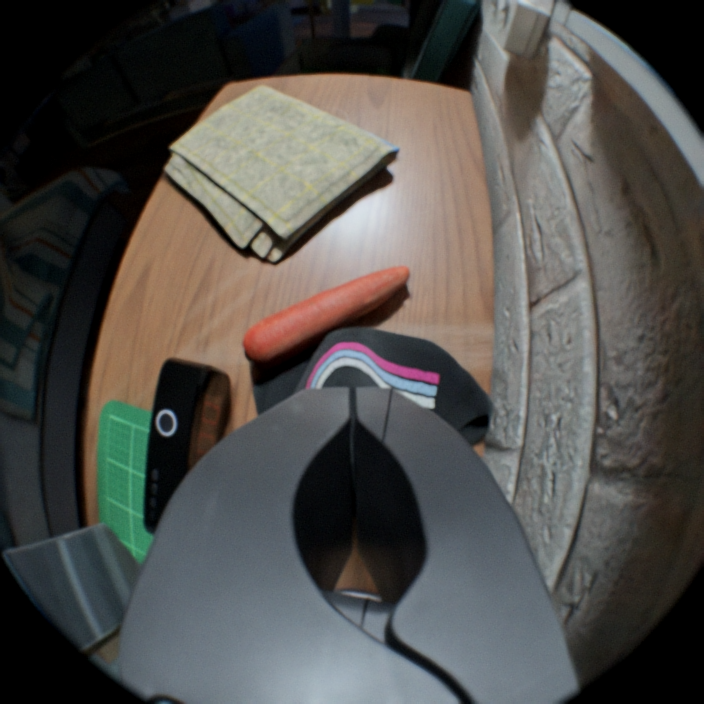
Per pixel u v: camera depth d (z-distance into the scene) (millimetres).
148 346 274
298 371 252
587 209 142
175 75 1041
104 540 205
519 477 201
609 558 82
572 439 147
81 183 725
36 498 603
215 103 355
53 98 1702
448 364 252
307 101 343
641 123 67
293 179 273
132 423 255
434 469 55
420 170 310
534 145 203
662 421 78
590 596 80
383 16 1846
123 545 224
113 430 254
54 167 1523
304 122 292
